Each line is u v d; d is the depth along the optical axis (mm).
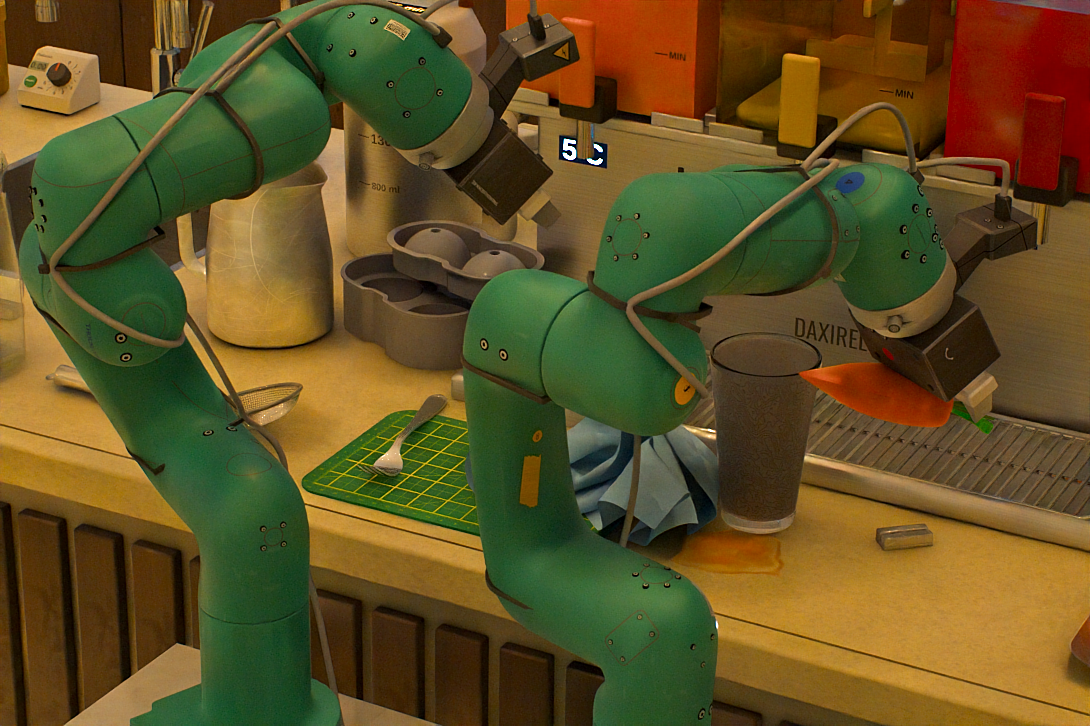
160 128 1691
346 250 2660
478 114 1792
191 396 1908
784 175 1668
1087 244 2182
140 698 2089
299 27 1790
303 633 1887
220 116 1701
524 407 1689
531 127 2819
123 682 2111
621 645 1690
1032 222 1818
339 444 2244
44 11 2726
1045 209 2068
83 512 2252
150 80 4724
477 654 2082
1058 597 2016
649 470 2041
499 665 2076
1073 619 1985
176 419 1904
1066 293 2207
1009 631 1967
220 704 1890
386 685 2140
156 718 1923
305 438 2254
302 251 2398
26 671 2358
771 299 2346
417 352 2384
